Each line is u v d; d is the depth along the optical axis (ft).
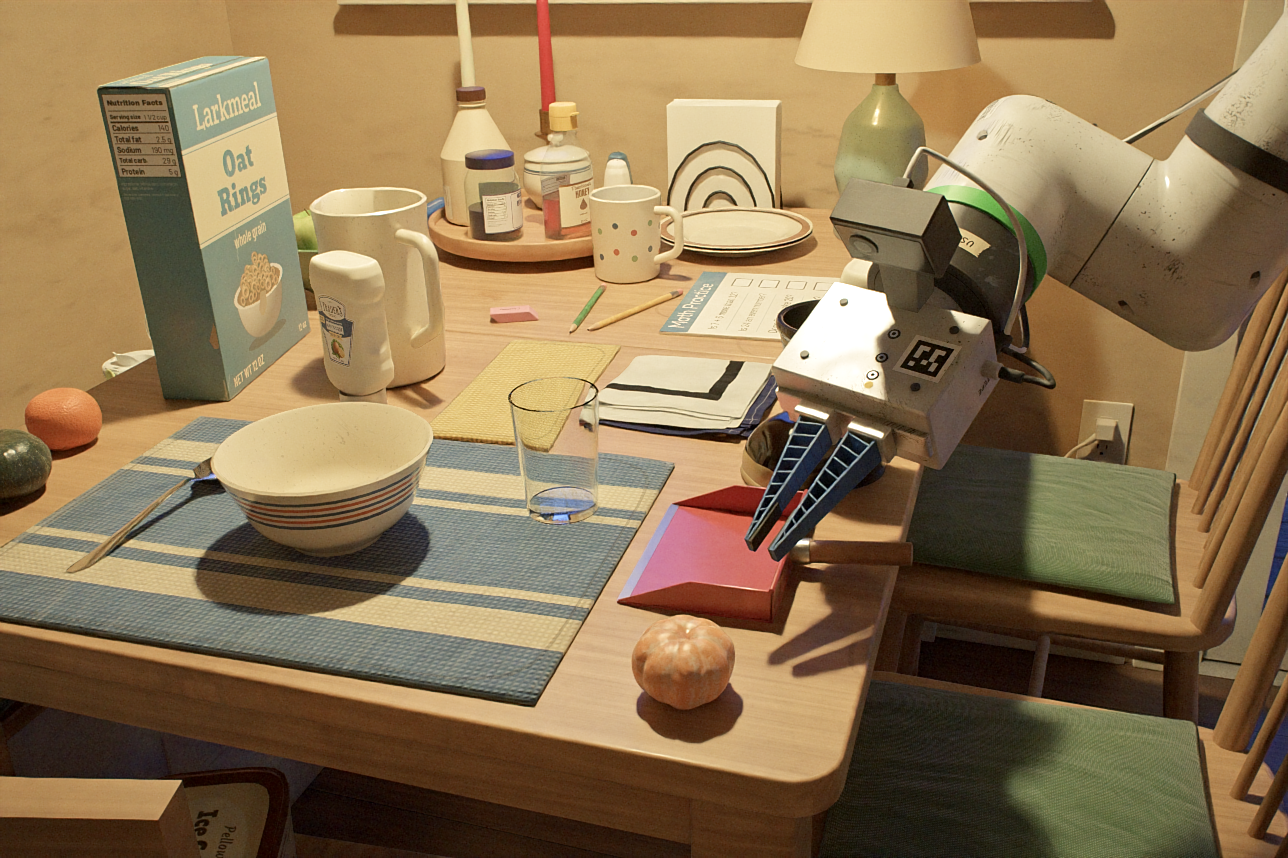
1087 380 5.827
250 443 2.885
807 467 2.468
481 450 3.272
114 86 3.314
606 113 6.040
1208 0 5.011
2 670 2.924
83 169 5.625
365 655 2.405
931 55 4.534
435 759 2.573
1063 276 2.752
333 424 3.003
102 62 5.669
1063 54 5.269
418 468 2.729
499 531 2.862
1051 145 2.643
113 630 2.517
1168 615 4.184
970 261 2.502
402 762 2.609
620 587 2.631
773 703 2.242
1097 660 6.389
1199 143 2.542
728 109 5.321
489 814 5.474
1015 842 3.063
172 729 2.812
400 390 3.721
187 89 3.378
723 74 5.774
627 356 3.928
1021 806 3.178
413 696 2.296
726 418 3.378
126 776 4.515
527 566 2.703
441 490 3.072
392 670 2.356
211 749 4.998
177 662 2.425
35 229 5.391
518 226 4.889
